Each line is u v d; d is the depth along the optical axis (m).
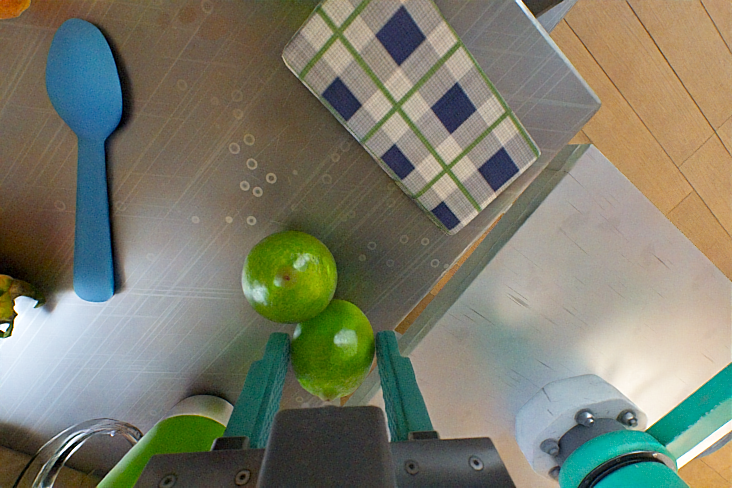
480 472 0.089
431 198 0.163
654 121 1.000
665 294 0.391
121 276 0.188
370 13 0.132
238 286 0.196
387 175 0.179
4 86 0.149
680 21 0.902
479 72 0.144
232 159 0.169
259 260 0.138
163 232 0.180
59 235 0.176
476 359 0.405
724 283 0.392
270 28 0.149
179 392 0.222
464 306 0.374
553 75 0.167
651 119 0.997
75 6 0.140
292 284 0.134
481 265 0.365
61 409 0.220
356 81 0.141
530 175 0.185
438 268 0.203
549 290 0.375
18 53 0.145
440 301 0.401
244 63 0.153
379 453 0.071
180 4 0.143
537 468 0.425
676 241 0.365
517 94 0.169
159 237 0.181
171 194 0.173
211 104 0.159
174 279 0.191
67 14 0.141
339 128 0.168
